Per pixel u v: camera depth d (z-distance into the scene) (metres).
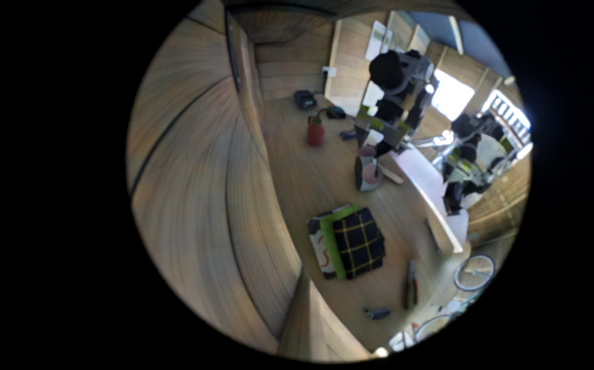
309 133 0.404
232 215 0.112
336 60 0.758
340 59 0.762
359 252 0.210
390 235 0.261
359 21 0.478
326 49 0.646
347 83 1.012
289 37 0.261
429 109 1.345
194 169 0.064
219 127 0.135
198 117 0.076
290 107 0.659
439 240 0.234
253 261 0.098
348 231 0.243
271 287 0.089
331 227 0.250
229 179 0.140
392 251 0.228
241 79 0.221
